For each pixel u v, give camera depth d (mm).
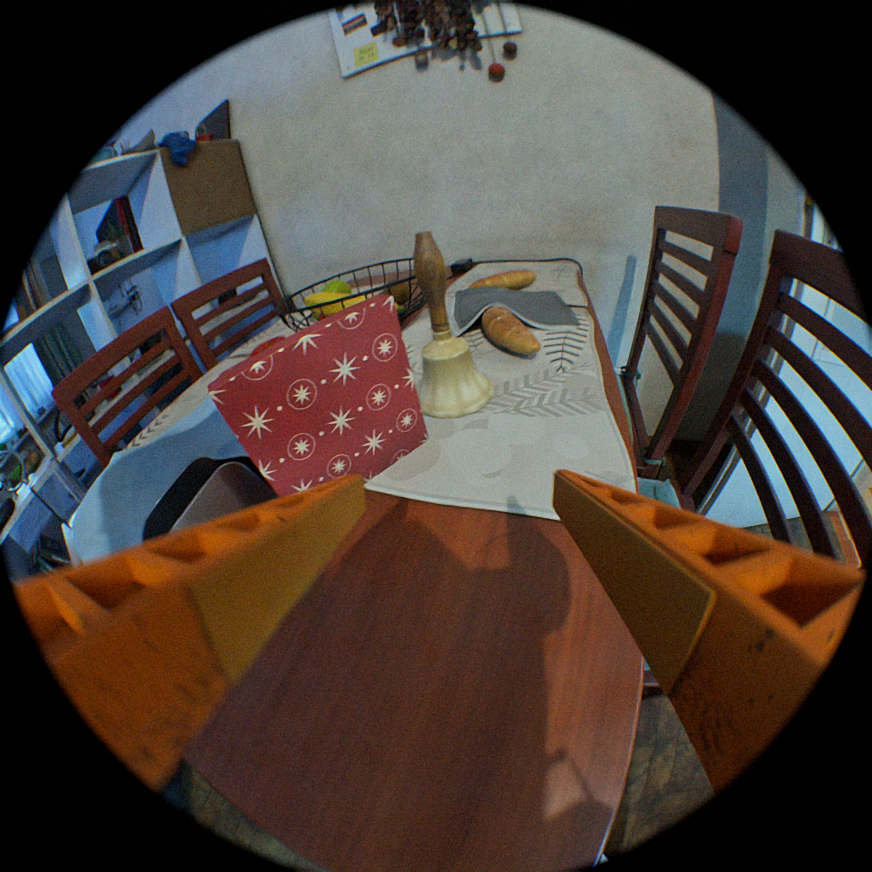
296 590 58
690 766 319
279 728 112
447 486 226
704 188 479
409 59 454
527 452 239
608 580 55
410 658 142
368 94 564
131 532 230
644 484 486
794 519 687
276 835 58
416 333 461
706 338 351
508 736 103
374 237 949
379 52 431
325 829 67
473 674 131
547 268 719
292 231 992
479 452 249
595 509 65
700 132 361
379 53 434
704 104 285
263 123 653
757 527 742
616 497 70
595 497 67
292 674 138
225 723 109
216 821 291
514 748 98
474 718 113
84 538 197
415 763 98
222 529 51
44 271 1298
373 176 786
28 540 591
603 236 726
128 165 390
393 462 252
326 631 158
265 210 939
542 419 265
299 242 1022
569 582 159
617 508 57
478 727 109
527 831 62
